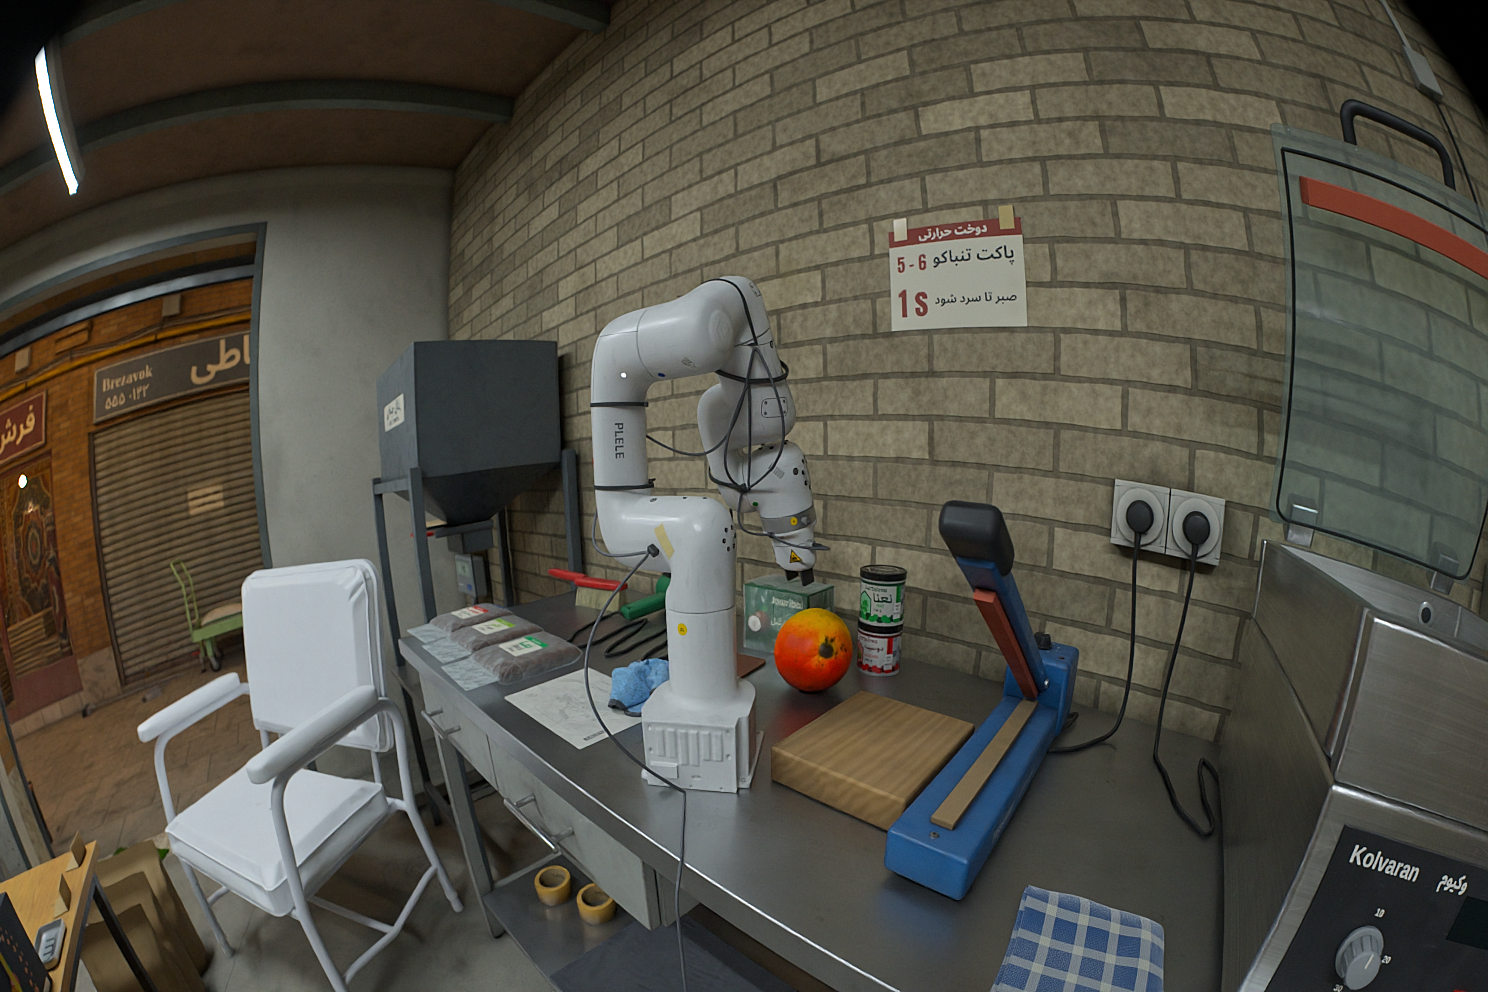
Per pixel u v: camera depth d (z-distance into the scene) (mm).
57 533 2140
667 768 608
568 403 1530
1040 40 477
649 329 521
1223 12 228
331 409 1788
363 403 1892
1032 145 576
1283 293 399
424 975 1266
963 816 464
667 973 1175
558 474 1647
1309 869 197
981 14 512
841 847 516
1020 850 488
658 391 1262
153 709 2732
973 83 587
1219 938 329
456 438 1274
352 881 1566
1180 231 479
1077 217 579
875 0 610
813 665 792
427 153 1615
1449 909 105
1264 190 354
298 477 1748
